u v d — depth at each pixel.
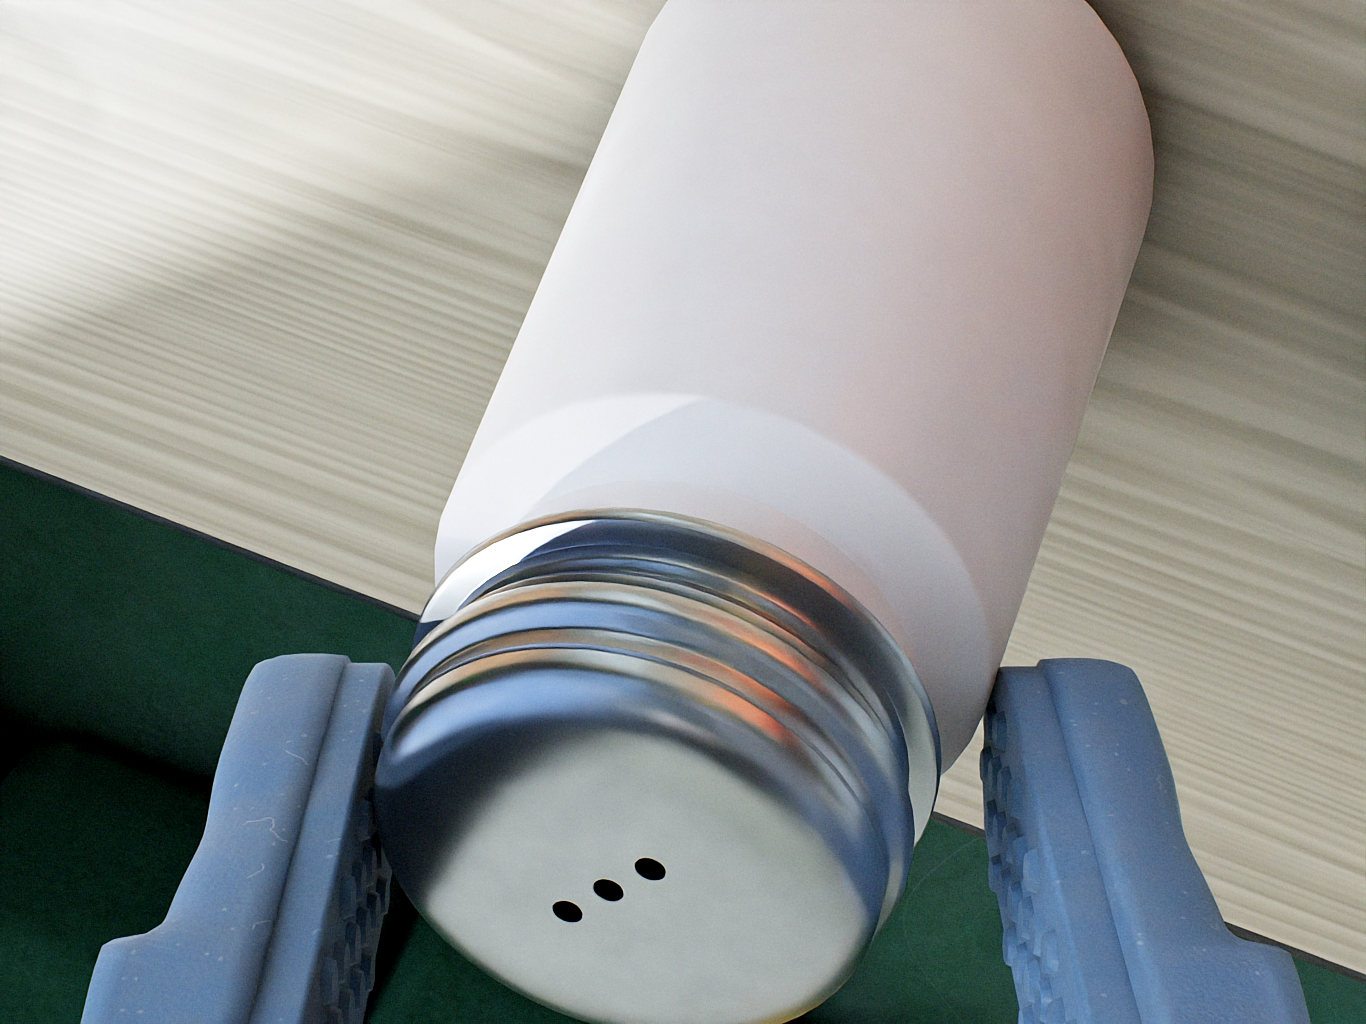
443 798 0.139
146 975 0.127
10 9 0.242
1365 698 0.252
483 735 0.135
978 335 0.162
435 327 0.255
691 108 0.179
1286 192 0.213
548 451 0.151
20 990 0.701
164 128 0.247
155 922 0.734
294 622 0.731
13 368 0.279
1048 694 0.155
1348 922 0.276
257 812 0.142
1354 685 0.251
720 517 0.144
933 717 0.145
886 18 0.184
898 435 0.149
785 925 0.138
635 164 0.177
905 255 0.162
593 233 0.172
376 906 0.149
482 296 0.250
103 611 0.757
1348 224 0.214
